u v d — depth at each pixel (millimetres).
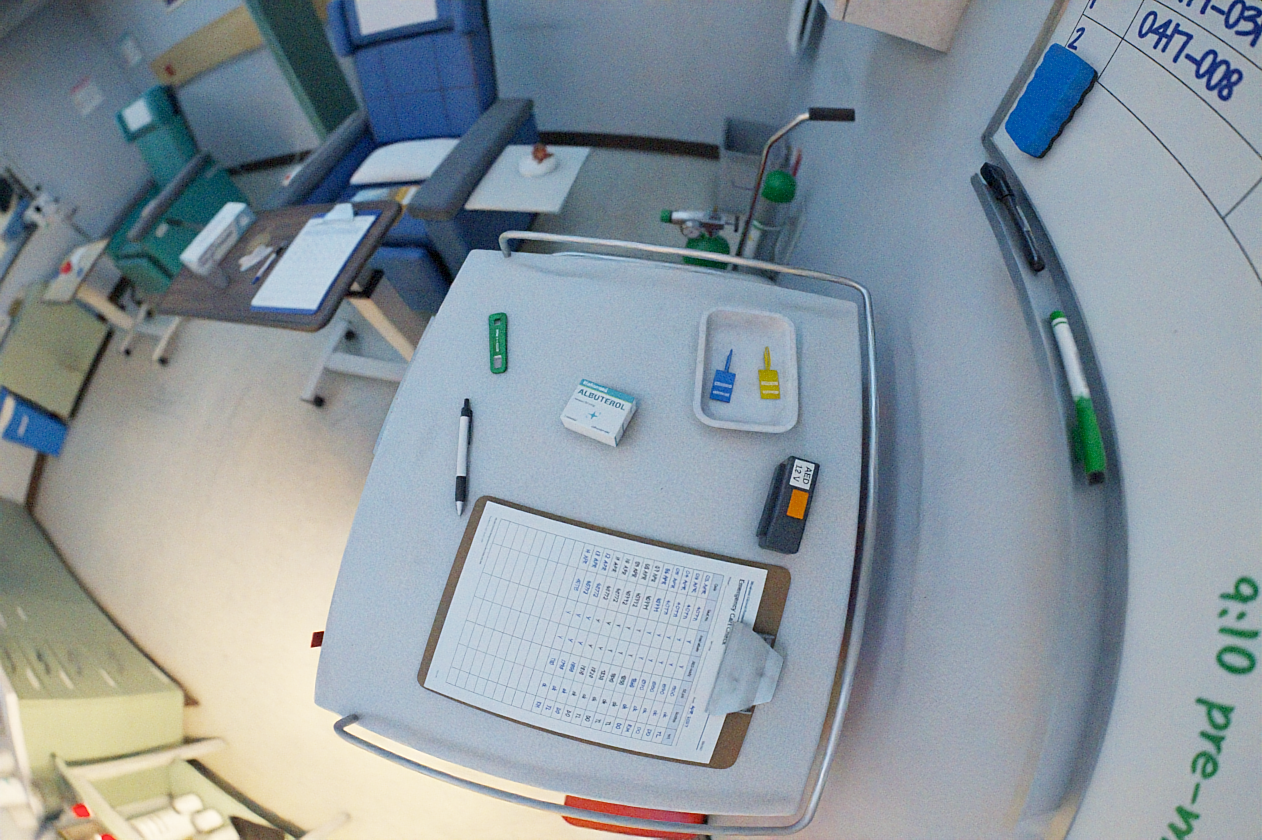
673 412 463
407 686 346
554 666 355
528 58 1568
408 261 1161
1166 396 134
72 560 1100
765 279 606
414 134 1283
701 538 410
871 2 327
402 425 460
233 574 1191
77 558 1112
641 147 2028
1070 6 127
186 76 1310
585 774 314
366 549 403
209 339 1634
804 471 407
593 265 546
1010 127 244
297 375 1530
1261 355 68
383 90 1118
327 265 772
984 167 274
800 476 405
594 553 400
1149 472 141
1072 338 199
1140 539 137
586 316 514
